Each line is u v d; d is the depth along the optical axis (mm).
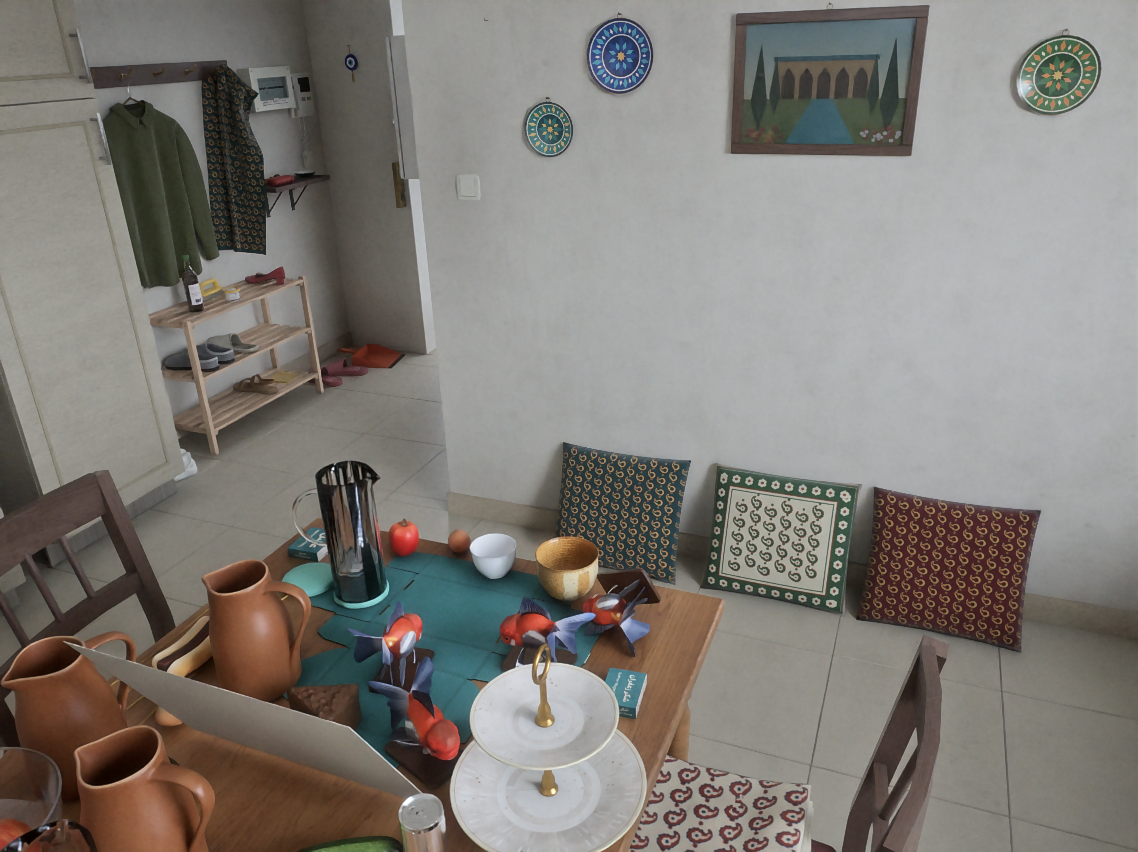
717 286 2649
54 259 2914
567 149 2661
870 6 2212
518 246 2852
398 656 1375
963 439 2546
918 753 1100
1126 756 2169
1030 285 2321
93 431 3138
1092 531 2508
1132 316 2258
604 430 3001
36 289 2868
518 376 3049
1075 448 2438
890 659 2530
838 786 2115
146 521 3423
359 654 1363
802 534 2707
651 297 2745
